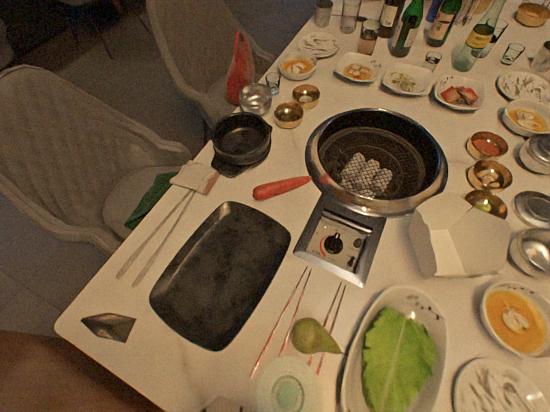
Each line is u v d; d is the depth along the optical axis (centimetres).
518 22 108.8
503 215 63.3
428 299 52.7
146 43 241.1
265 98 88.5
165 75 217.3
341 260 65.5
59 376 45.0
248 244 63.5
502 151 73.7
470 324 54.2
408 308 54.7
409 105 86.7
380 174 81.2
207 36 127.7
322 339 49.6
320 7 110.6
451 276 55.5
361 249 66.8
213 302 57.1
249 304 56.3
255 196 67.3
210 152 79.2
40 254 142.5
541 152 67.7
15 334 50.7
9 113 76.2
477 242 56.5
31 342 51.3
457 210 59.0
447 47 101.7
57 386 41.7
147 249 64.3
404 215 66.5
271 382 49.4
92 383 49.3
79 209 96.5
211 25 127.1
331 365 51.3
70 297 130.8
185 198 70.8
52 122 85.7
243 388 49.9
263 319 55.7
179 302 57.2
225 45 136.6
